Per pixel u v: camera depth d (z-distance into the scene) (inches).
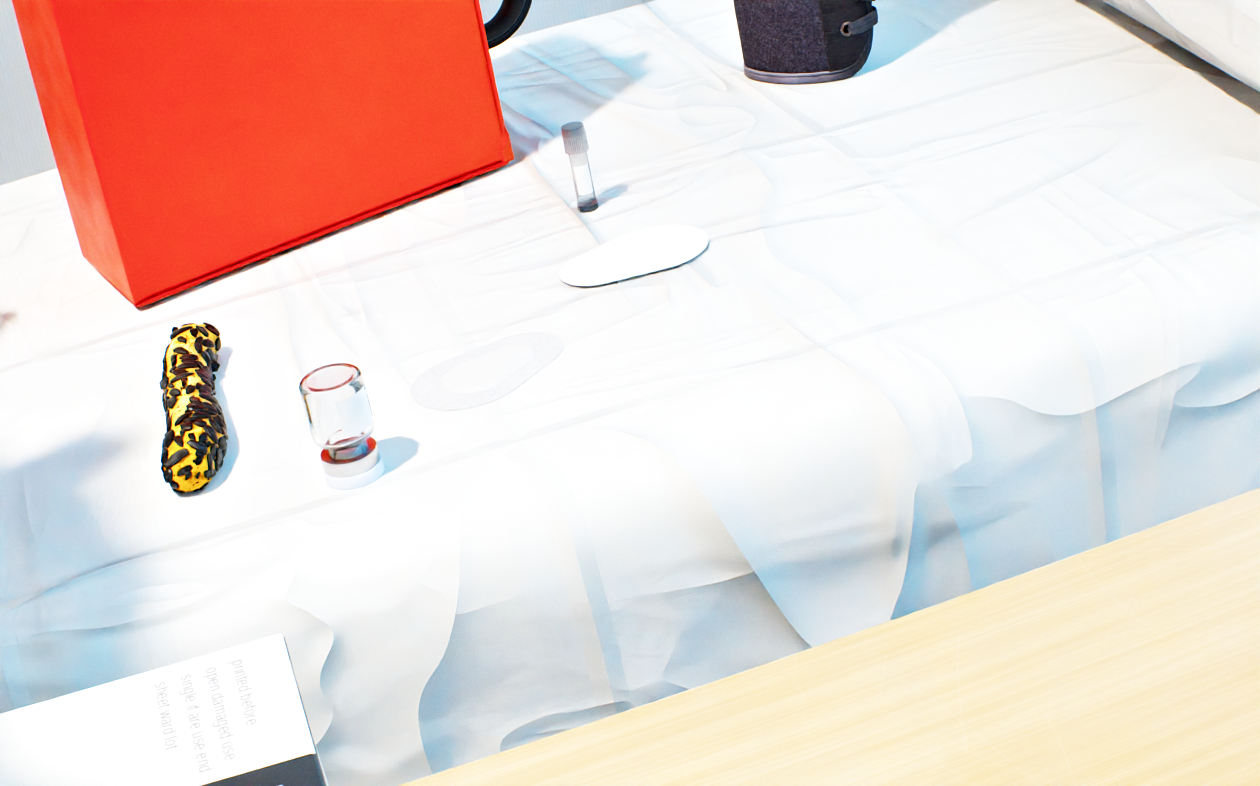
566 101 53.02
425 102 47.87
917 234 42.69
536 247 45.24
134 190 44.85
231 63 45.06
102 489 38.86
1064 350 37.65
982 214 43.04
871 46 51.05
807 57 50.94
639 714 20.94
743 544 36.46
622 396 38.65
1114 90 47.93
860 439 36.70
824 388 37.44
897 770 19.49
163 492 38.35
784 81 51.45
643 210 46.05
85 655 33.98
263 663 17.90
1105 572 21.70
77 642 34.14
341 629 34.80
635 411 38.04
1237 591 20.97
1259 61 42.81
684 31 56.39
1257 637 20.23
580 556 35.64
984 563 38.36
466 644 35.47
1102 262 40.21
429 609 35.10
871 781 19.41
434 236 46.73
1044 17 53.05
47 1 42.79
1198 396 38.45
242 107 45.54
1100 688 20.01
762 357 39.07
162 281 45.92
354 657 34.97
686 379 38.81
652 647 36.73
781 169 46.82
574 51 56.38
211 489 38.14
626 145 49.64
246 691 17.56
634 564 35.94
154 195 45.13
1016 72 49.87
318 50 46.04
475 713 36.13
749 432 36.62
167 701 17.61
